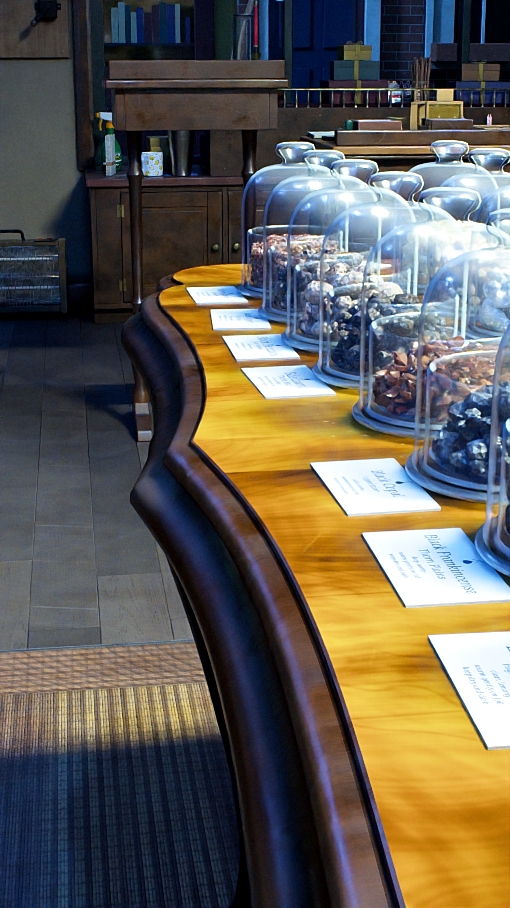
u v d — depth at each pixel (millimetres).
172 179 4744
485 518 554
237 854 1615
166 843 1638
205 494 602
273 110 3191
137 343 1002
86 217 5188
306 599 471
